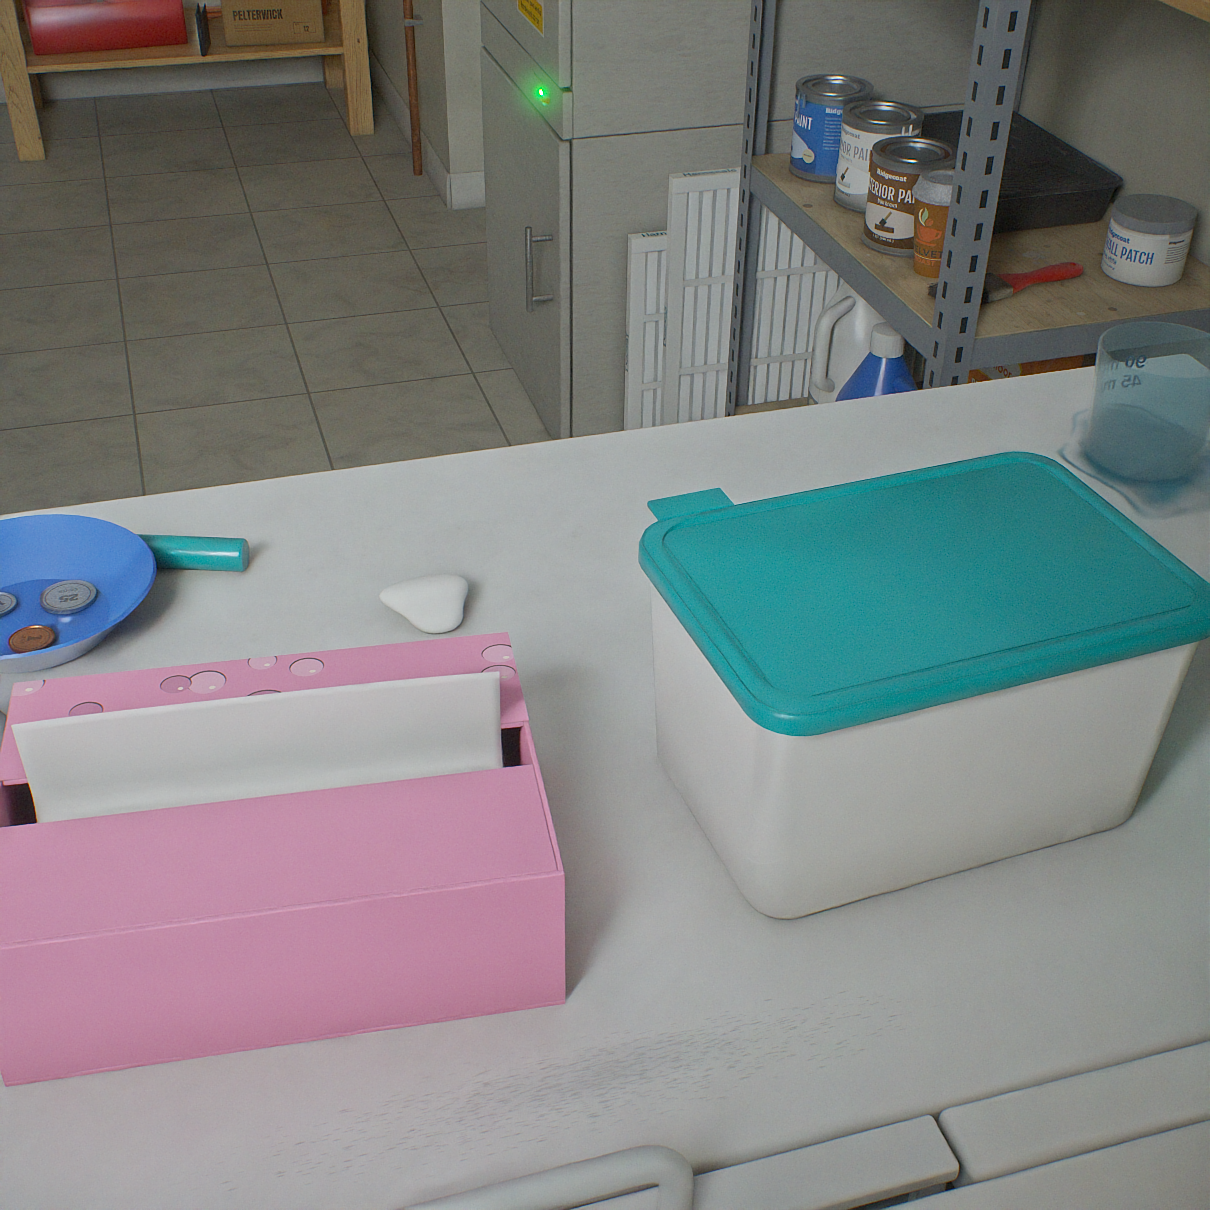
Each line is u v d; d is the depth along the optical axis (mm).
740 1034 505
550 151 2381
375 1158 465
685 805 594
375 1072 491
